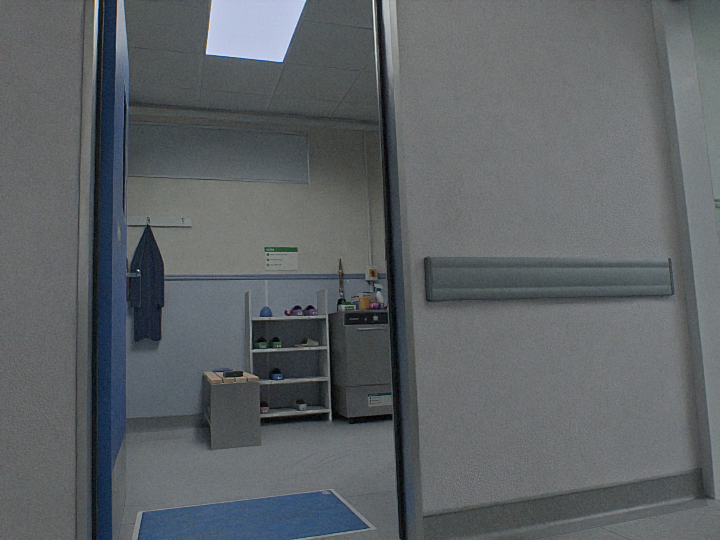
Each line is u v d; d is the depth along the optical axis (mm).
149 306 4591
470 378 1939
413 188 1962
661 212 2297
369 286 5265
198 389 4692
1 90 1598
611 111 2281
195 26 3678
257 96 4796
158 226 4755
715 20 2547
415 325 1901
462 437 1903
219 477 2875
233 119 5031
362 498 2404
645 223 2263
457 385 1921
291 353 4967
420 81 2024
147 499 2503
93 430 1642
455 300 1958
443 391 1903
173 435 4250
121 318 2295
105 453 1713
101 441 1714
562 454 2014
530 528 1929
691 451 2195
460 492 1876
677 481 2154
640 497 2092
